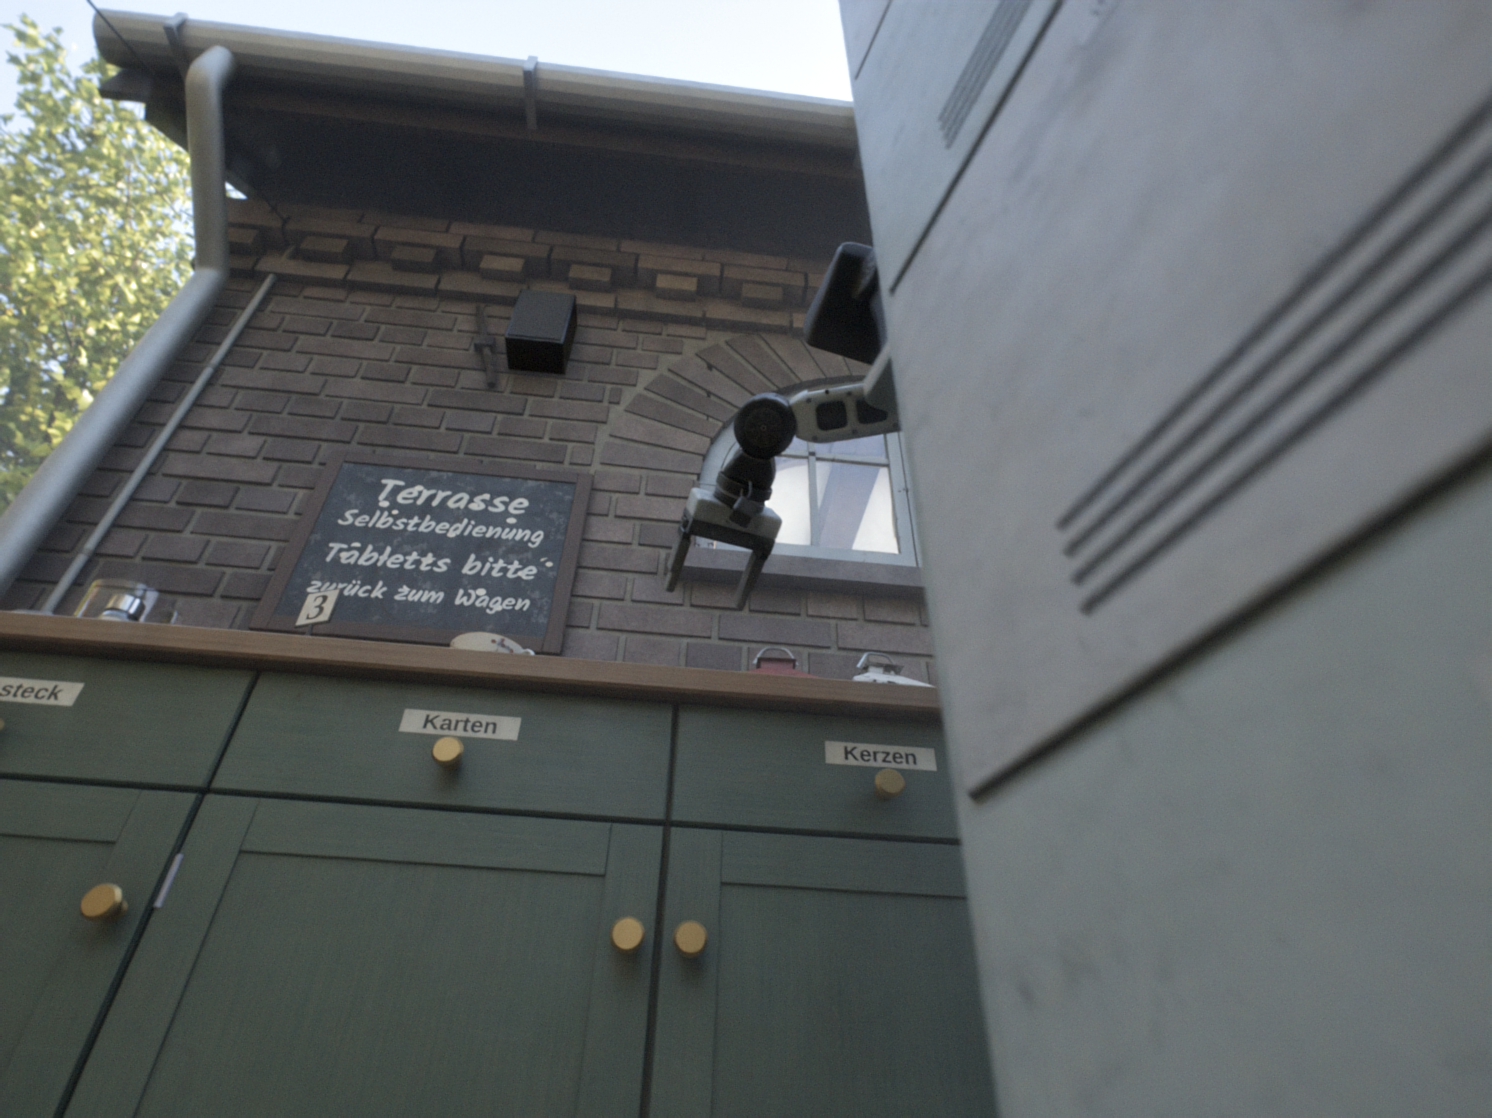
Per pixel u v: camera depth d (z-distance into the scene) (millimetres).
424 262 2327
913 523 2024
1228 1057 169
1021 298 324
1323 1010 154
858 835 900
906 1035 779
